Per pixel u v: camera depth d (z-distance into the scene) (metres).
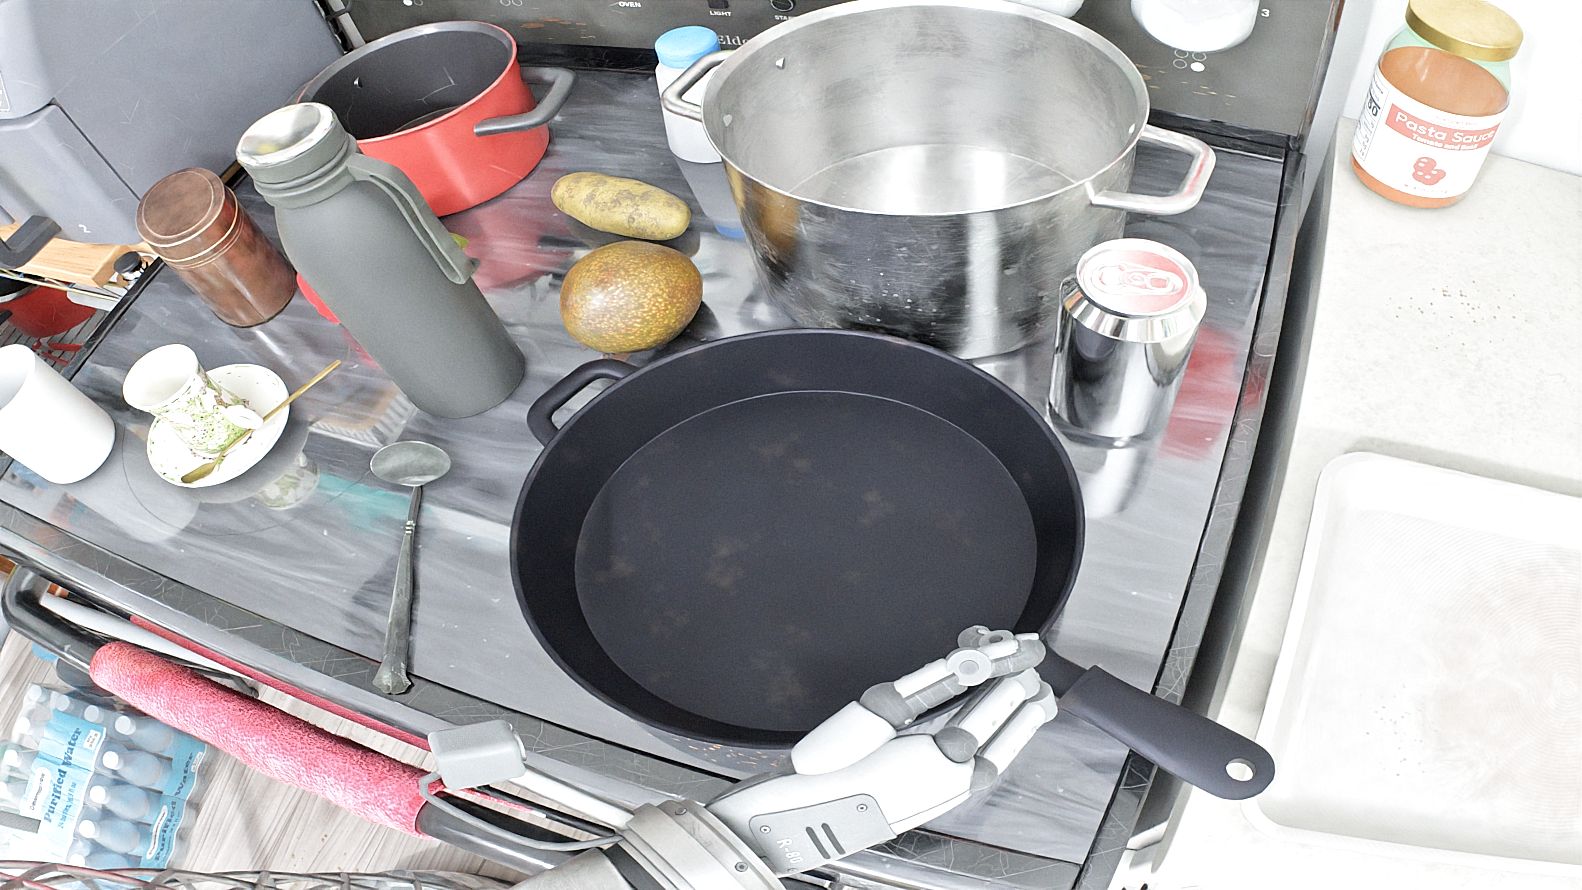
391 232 0.490
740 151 0.618
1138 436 0.577
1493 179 0.660
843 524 0.560
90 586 0.594
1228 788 0.413
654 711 0.484
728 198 0.711
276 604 0.574
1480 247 0.627
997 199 0.679
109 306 1.175
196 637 0.566
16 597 0.667
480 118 0.676
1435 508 0.524
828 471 0.579
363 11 0.828
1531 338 0.583
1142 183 0.683
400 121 0.796
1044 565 0.524
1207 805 0.461
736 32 0.749
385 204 0.483
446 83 0.781
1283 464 0.574
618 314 0.584
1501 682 0.469
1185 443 0.571
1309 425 0.568
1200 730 0.431
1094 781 0.475
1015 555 0.540
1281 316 0.608
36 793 1.220
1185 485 0.557
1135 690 0.450
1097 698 0.449
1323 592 0.507
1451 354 0.583
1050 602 0.487
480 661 0.543
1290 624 0.482
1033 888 0.447
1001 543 0.544
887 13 0.601
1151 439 0.575
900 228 0.503
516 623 0.554
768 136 0.645
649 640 0.535
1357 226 0.645
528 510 0.540
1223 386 0.588
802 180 0.705
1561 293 0.599
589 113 0.784
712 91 0.559
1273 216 0.656
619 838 0.332
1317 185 0.765
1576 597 0.487
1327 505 0.514
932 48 0.628
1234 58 0.625
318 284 0.503
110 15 0.595
